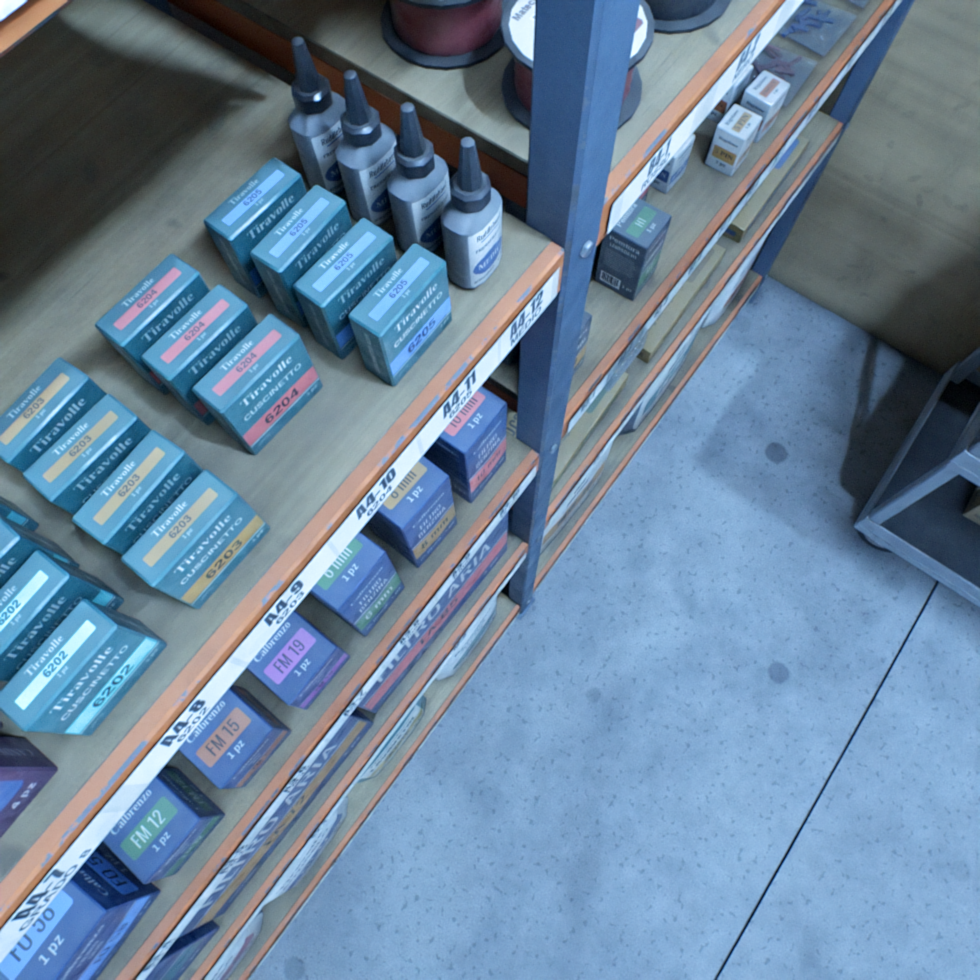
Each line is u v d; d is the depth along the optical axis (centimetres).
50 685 32.3
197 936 86.6
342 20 53.4
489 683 157.1
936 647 158.2
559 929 141.4
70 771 36.4
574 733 153.5
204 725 62.7
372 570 60.5
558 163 40.8
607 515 169.3
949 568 148.3
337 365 43.8
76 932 54.4
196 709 39.1
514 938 141.0
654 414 166.7
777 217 130.0
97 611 33.4
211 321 38.4
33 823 35.6
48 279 46.2
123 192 48.4
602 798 149.2
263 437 41.3
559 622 161.3
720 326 174.2
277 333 38.1
